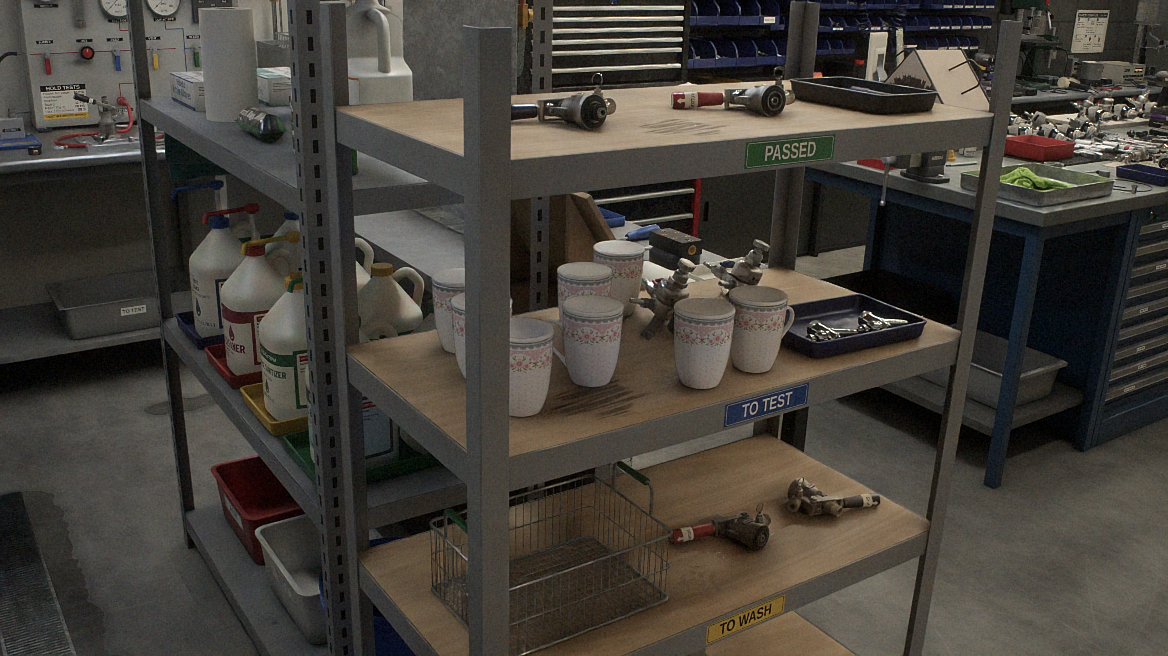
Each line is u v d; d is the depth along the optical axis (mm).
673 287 1695
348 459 1649
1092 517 3248
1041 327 3789
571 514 1874
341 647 1912
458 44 2689
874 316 1730
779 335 1541
